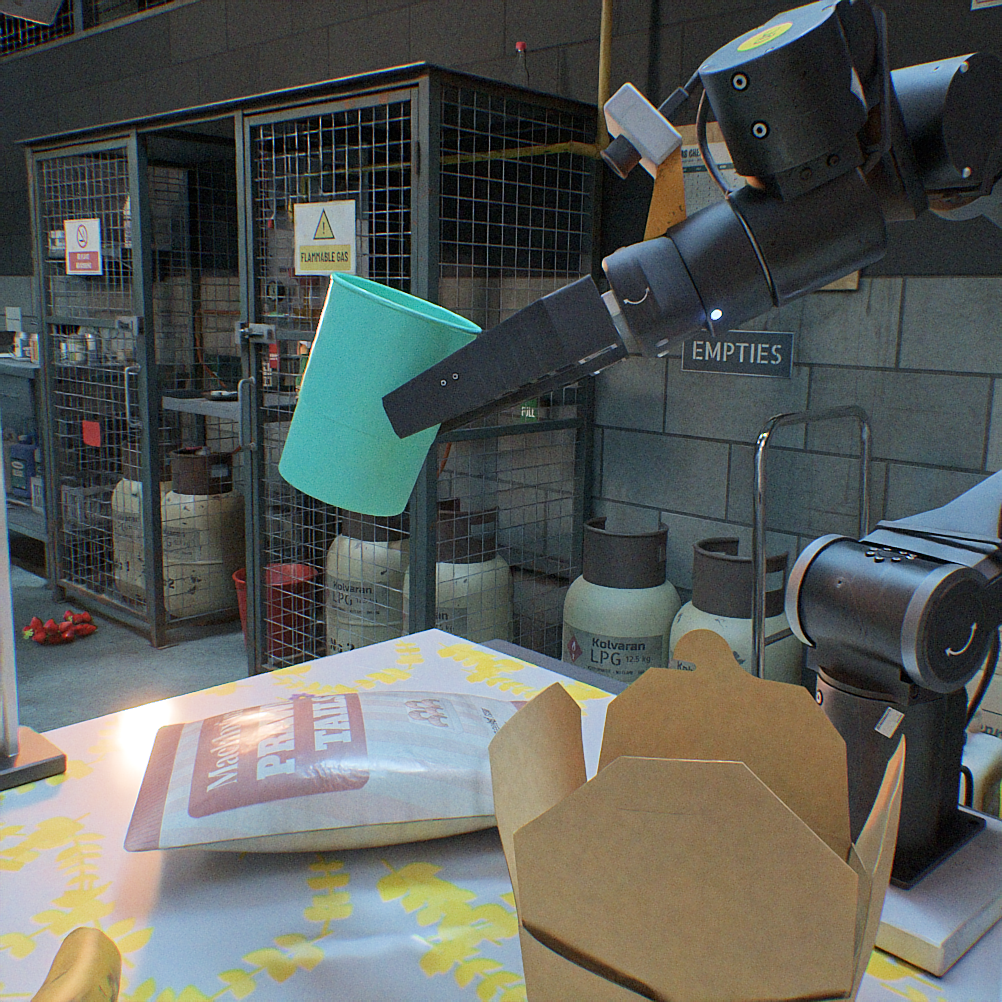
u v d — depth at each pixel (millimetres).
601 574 2529
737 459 2572
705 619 2322
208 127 3146
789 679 2310
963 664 512
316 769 538
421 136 2297
